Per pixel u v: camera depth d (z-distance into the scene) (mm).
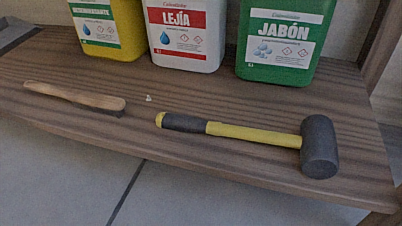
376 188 348
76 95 465
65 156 671
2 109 490
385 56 546
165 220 539
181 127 421
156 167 646
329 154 330
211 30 496
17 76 587
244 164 386
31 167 640
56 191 587
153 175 628
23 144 702
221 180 616
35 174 623
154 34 534
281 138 383
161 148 411
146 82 556
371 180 359
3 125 764
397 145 690
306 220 534
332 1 395
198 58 545
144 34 627
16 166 640
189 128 417
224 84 549
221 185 605
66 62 631
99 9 526
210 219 541
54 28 815
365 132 435
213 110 483
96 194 585
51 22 877
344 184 356
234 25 693
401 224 315
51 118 468
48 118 468
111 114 476
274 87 539
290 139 380
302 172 374
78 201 569
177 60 566
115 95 521
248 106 492
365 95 518
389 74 649
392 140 707
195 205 566
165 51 557
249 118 465
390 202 329
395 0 459
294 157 396
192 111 481
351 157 393
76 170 637
